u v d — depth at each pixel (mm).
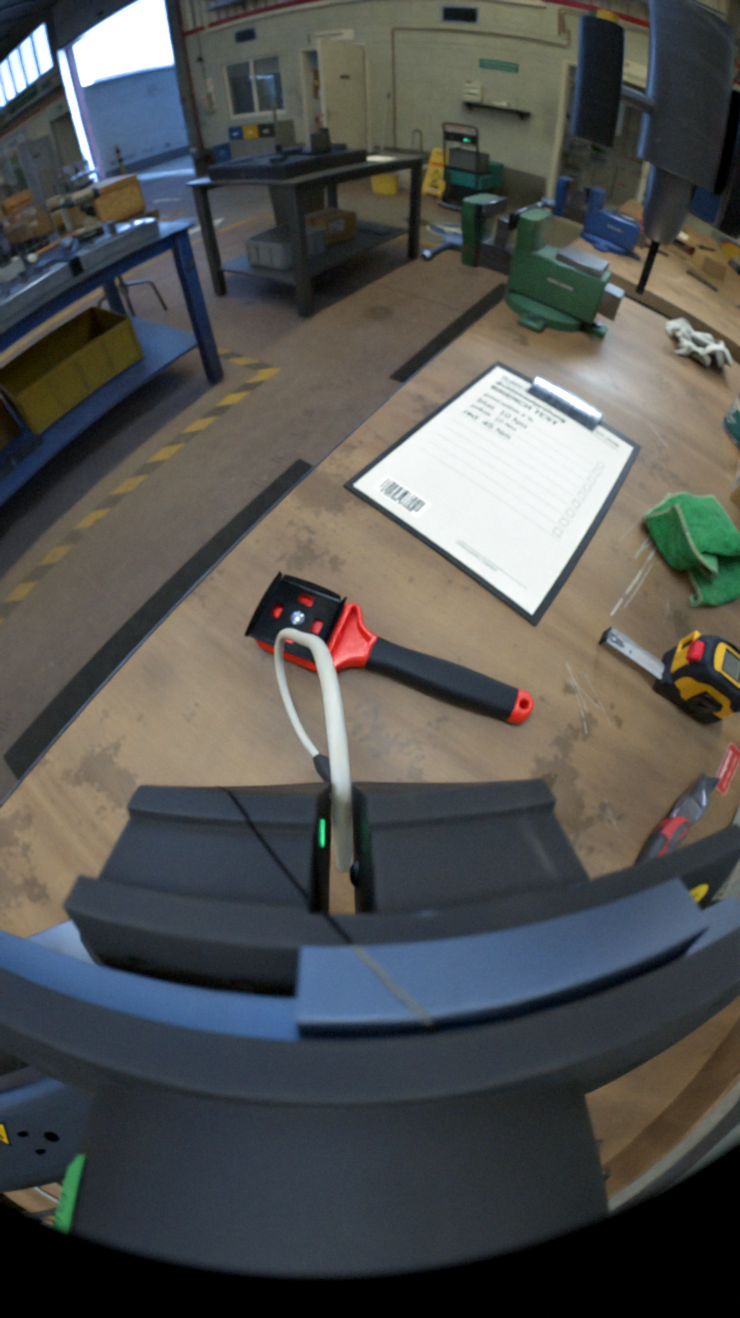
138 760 321
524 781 53
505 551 392
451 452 456
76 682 1258
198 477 1646
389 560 399
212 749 325
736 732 281
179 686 352
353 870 73
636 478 434
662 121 116
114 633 1342
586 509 411
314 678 350
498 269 614
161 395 1937
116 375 1713
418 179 2076
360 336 2077
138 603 1392
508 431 470
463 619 366
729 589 337
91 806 301
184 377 1995
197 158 5038
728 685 246
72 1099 64
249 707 341
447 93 2787
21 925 240
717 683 250
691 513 374
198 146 4990
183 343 1789
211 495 1595
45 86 4222
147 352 1784
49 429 1575
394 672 330
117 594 1413
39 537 1565
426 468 446
